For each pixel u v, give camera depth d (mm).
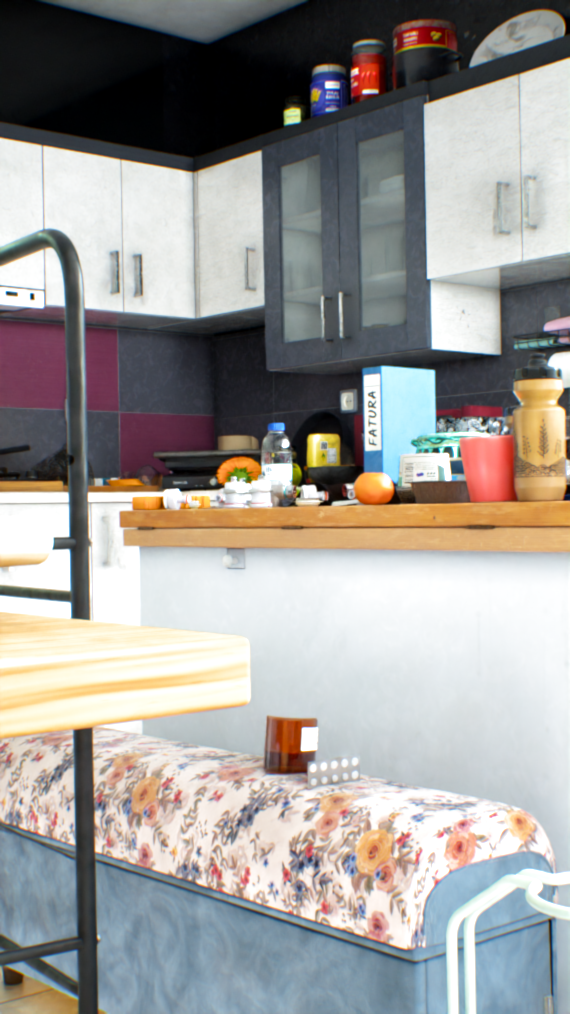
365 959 1751
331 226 4338
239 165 4677
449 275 3976
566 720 1918
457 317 4121
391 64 4592
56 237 2073
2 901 2443
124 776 2205
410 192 4079
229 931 1959
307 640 2323
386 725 2184
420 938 1688
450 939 1360
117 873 2170
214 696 423
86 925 2035
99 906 2209
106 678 397
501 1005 1784
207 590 2528
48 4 4870
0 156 4379
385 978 1723
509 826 1798
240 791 1997
